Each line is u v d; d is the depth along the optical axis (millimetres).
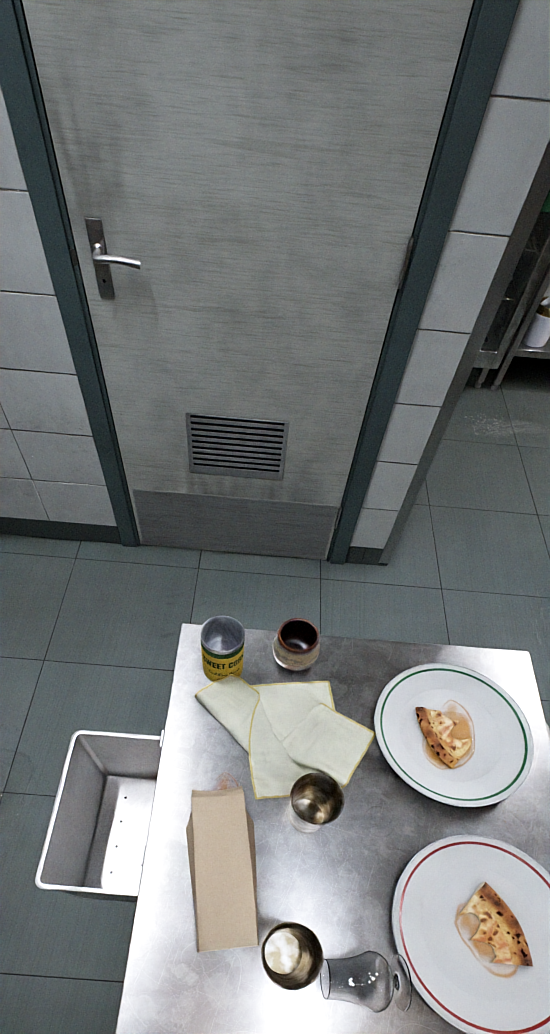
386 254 1191
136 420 1620
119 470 1790
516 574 2176
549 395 2829
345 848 724
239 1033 613
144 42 931
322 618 2011
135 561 2101
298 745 785
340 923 677
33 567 2059
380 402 1501
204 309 1321
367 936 671
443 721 817
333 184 1088
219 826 673
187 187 1107
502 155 1032
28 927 1438
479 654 897
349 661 876
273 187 1098
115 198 1132
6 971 1384
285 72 952
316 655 828
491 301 1262
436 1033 623
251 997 631
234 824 676
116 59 951
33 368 1490
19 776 1644
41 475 1842
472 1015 623
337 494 1833
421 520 2304
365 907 688
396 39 909
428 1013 633
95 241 1202
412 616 2039
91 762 1024
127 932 1445
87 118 1023
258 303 1300
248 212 1139
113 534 2093
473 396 2786
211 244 1196
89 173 1097
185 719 807
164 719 1767
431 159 1044
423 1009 635
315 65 942
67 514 2008
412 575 2144
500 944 665
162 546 2148
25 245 1221
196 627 893
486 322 1304
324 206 1121
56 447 1731
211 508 1930
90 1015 1346
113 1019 1345
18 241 1215
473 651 899
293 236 1172
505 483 2454
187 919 670
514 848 717
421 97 969
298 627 853
